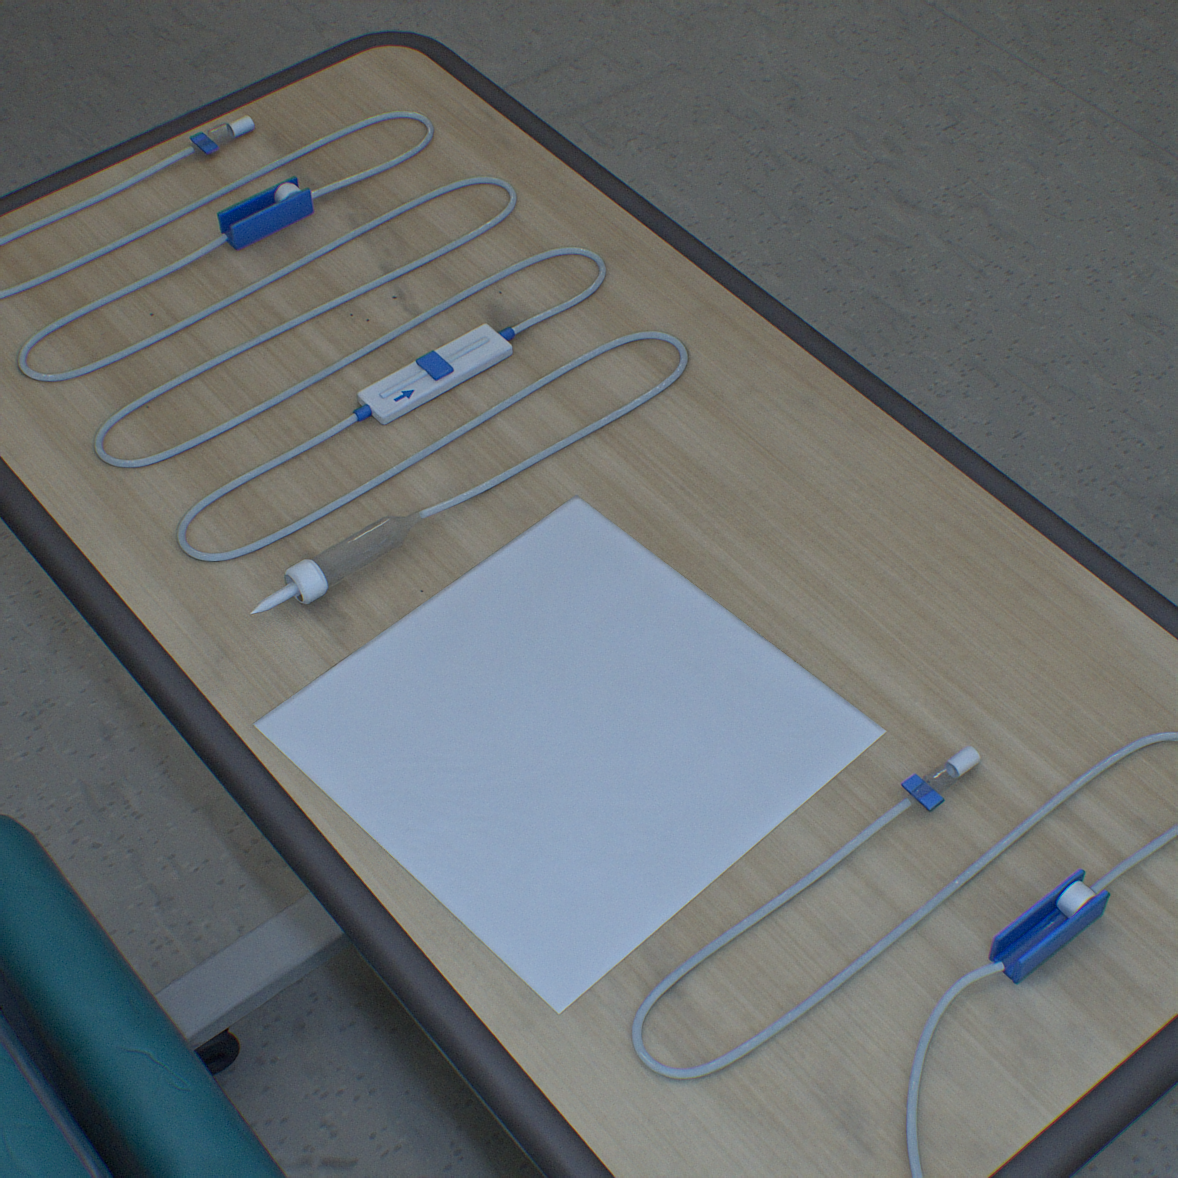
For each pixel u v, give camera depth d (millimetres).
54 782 1781
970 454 981
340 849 838
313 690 893
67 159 2365
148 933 1680
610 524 956
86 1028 1101
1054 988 792
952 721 878
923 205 2292
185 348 1040
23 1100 1044
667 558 942
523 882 826
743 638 910
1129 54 2478
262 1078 1592
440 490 972
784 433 995
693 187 2318
